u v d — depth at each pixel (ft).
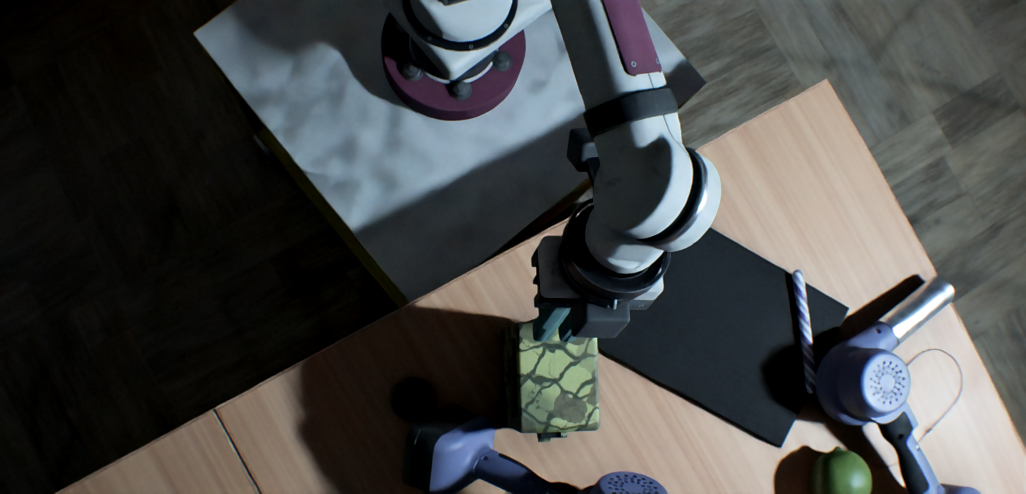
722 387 3.203
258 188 5.688
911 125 6.219
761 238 3.318
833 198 3.368
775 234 3.326
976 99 6.307
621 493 2.622
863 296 3.334
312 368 3.094
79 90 5.637
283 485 3.034
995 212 6.214
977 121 6.286
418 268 3.664
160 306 5.533
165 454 3.003
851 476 3.043
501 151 3.758
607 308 2.054
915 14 6.335
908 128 6.213
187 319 5.542
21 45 5.628
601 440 3.167
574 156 2.127
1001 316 6.122
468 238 3.700
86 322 5.469
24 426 5.344
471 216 3.712
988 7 6.419
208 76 5.739
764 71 6.143
